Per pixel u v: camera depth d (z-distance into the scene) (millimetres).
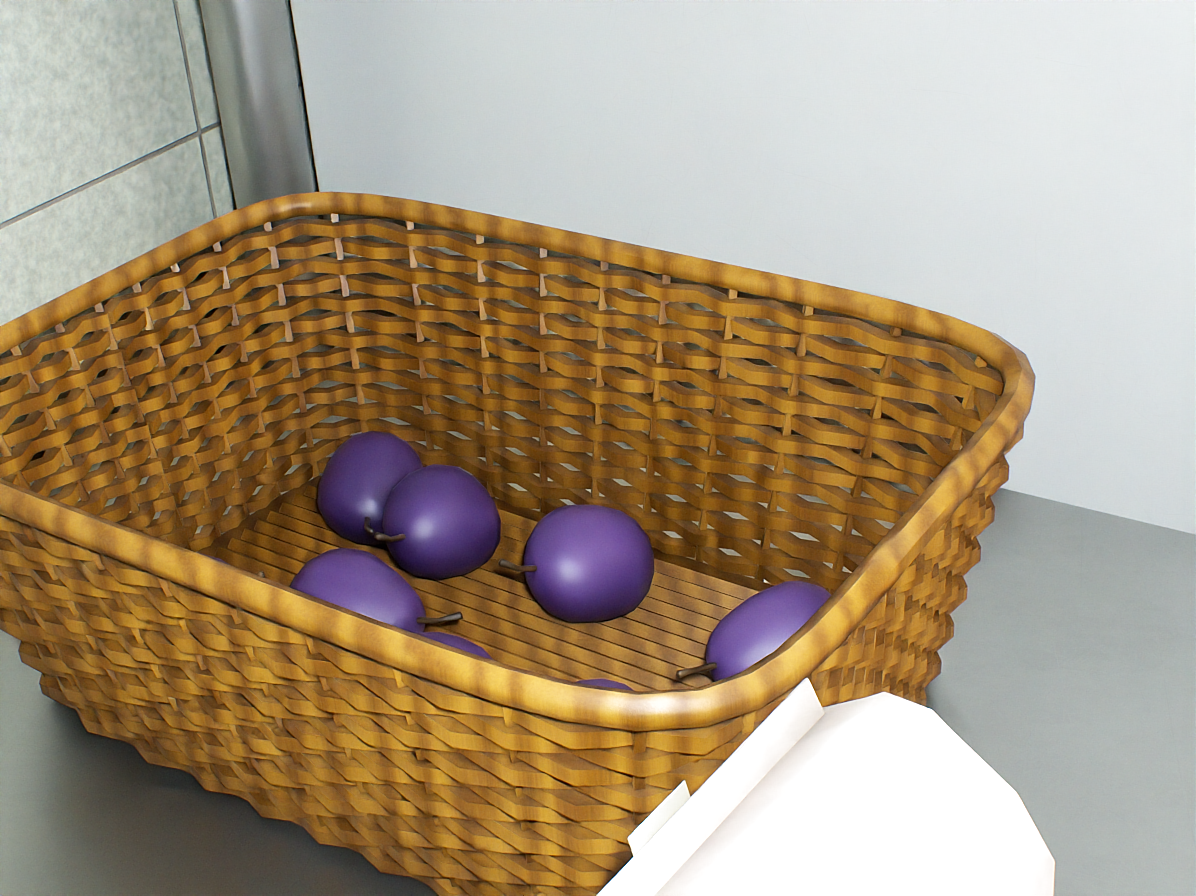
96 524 479
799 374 601
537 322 659
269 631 453
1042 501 678
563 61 738
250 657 475
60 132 747
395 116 803
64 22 736
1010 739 556
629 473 652
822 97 679
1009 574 636
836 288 582
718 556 640
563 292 644
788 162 702
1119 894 495
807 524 616
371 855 515
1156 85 607
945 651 599
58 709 601
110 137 773
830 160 691
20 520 496
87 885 524
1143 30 600
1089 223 644
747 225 727
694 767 416
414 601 584
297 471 713
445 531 617
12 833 547
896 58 655
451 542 619
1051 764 545
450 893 498
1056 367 680
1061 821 523
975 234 672
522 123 765
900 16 646
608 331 641
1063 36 616
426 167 808
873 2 649
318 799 510
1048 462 703
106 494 638
